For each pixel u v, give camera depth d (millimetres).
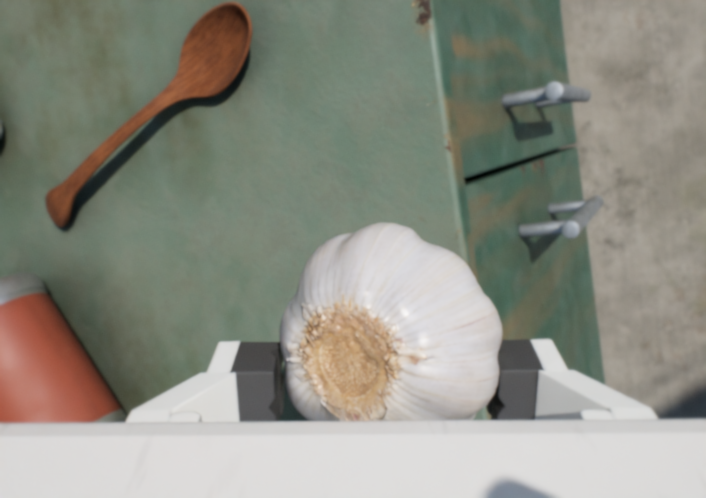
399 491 104
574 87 536
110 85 432
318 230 390
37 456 112
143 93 423
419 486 105
